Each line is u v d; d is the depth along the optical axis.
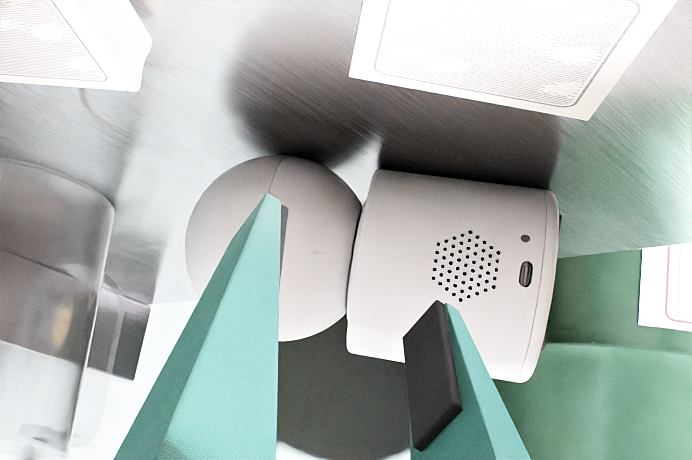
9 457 0.667
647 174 0.392
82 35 0.302
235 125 0.409
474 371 0.161
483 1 0.252
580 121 0.360
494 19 0.259
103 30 0.305
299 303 0.391
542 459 0.559
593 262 0.591
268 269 0.143
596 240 0.468
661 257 0.581
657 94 0.333
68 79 0.333
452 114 0.370
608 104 0.345
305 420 0.882
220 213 0.392
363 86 0.360
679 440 0.543
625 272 0.582
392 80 0.298
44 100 0.416
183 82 0.380
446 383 0.158
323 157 0.426
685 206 0.416
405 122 0.383
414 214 0.385
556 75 0.281
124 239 0.585
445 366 0.162
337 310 0.405
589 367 0.567
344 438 0.917
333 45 0.336
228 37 0.342
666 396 0.551
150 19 0.339
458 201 0.390
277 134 0.411
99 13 0.301
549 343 0.580
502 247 0.378
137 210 0.531
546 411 0.569
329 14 0.318
